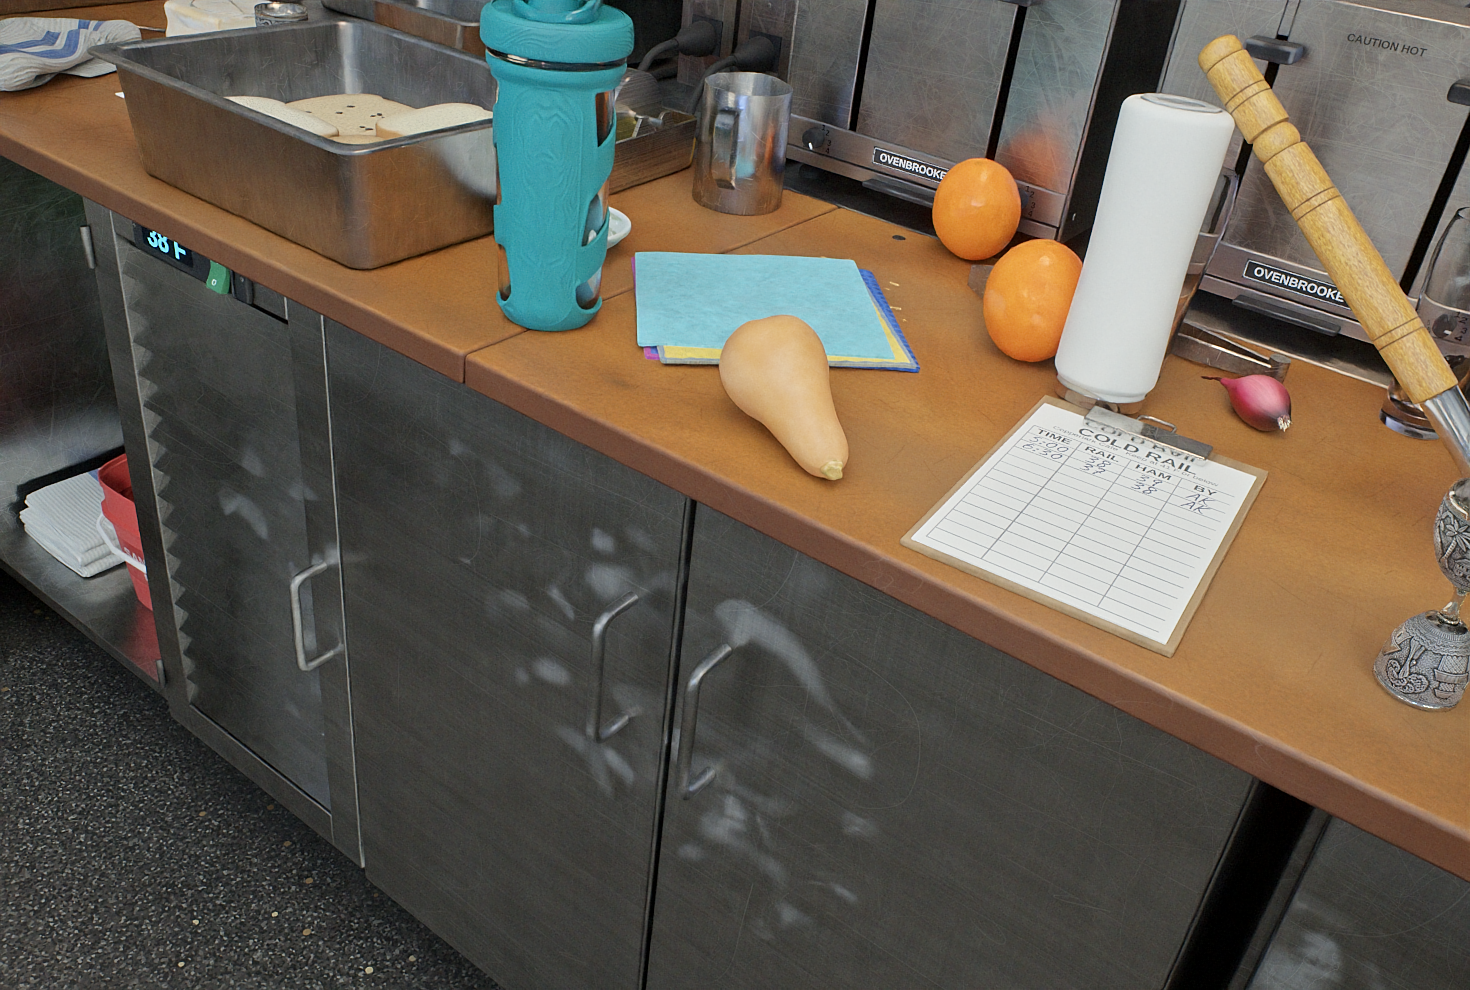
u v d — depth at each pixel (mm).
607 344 843
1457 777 557
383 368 916
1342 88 895
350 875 1508
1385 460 822
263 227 946
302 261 906
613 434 749
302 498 1071
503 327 848
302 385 1000
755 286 937
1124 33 997
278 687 1242
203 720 1363
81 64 1243
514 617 933
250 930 1426
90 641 1811
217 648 1288
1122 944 700
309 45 1117
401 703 1081
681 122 1151
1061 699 663
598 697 846
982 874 744
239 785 1609
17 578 1598
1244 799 622
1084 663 609
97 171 1016
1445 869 538
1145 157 753
